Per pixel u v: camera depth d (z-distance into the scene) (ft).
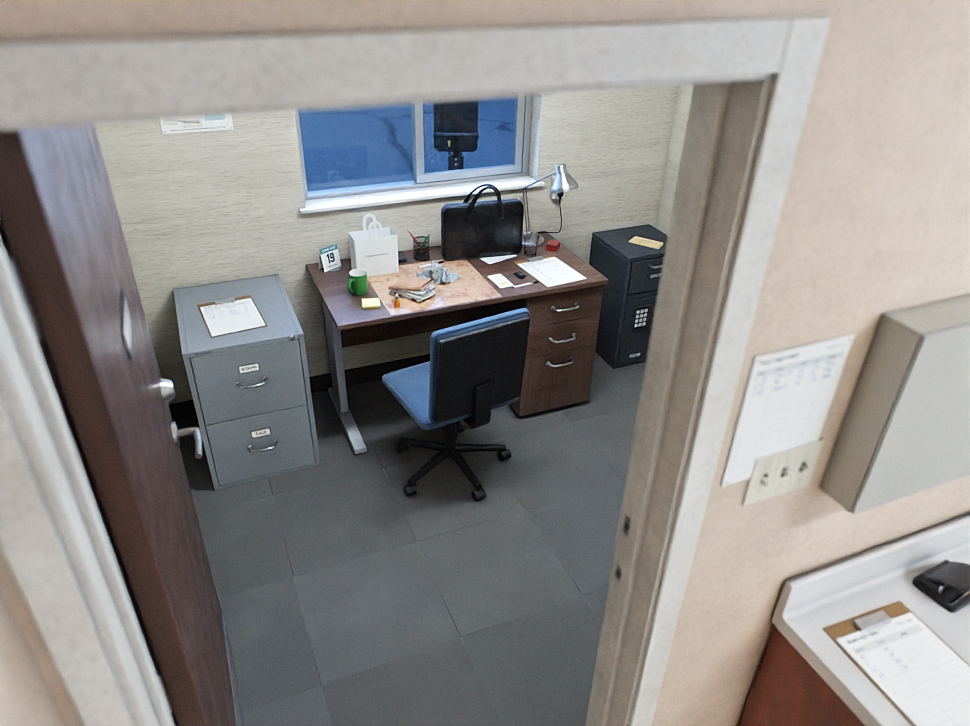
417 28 2.348
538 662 8.205
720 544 4.688
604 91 11.957
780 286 3.660
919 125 3.467
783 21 2.832
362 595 8.949
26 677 2.874
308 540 9.711
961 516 5.837
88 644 3.039
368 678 7.987
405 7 2.302
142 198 10.021
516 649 8.343
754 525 4.733
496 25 2.443
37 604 2.843
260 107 2.283
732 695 5.943
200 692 4.337
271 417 10.230
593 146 12.401
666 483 4.273
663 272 3.897
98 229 4.058
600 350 13.860
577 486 10.746
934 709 4.746
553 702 7.795
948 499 5.663
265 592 8.958
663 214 13.524
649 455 4.314
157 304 10.842
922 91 3.363
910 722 4.669
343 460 11.136
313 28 2.229
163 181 10.015
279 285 10.980
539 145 11.989
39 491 2.623
